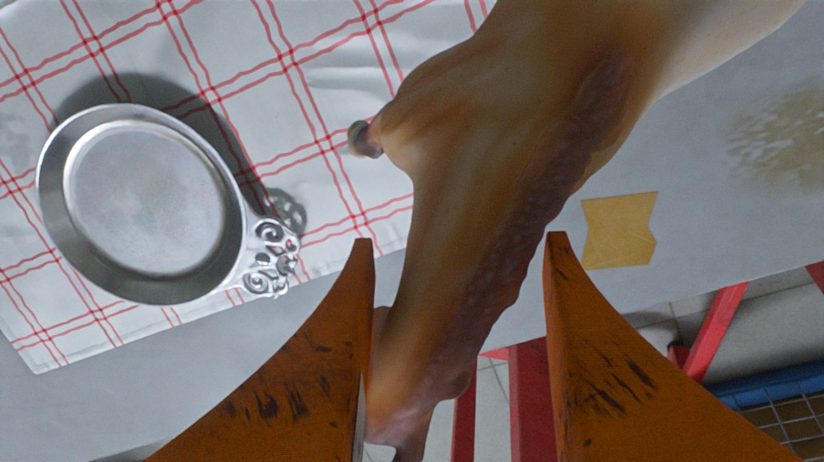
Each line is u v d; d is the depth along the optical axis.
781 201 0.486
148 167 0.548
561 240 0.161
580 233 0.519
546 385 0.748
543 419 0.705
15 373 0.676
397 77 0.488
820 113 0.458
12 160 0.569
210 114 0.523
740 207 0.492
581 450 0.121
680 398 0.124
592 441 0.120
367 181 0.526
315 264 0.566
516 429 0.703
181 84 0.516
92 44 0.514
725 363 1.534
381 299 0.571
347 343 0.144
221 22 0.492
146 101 0.527
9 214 0.593
